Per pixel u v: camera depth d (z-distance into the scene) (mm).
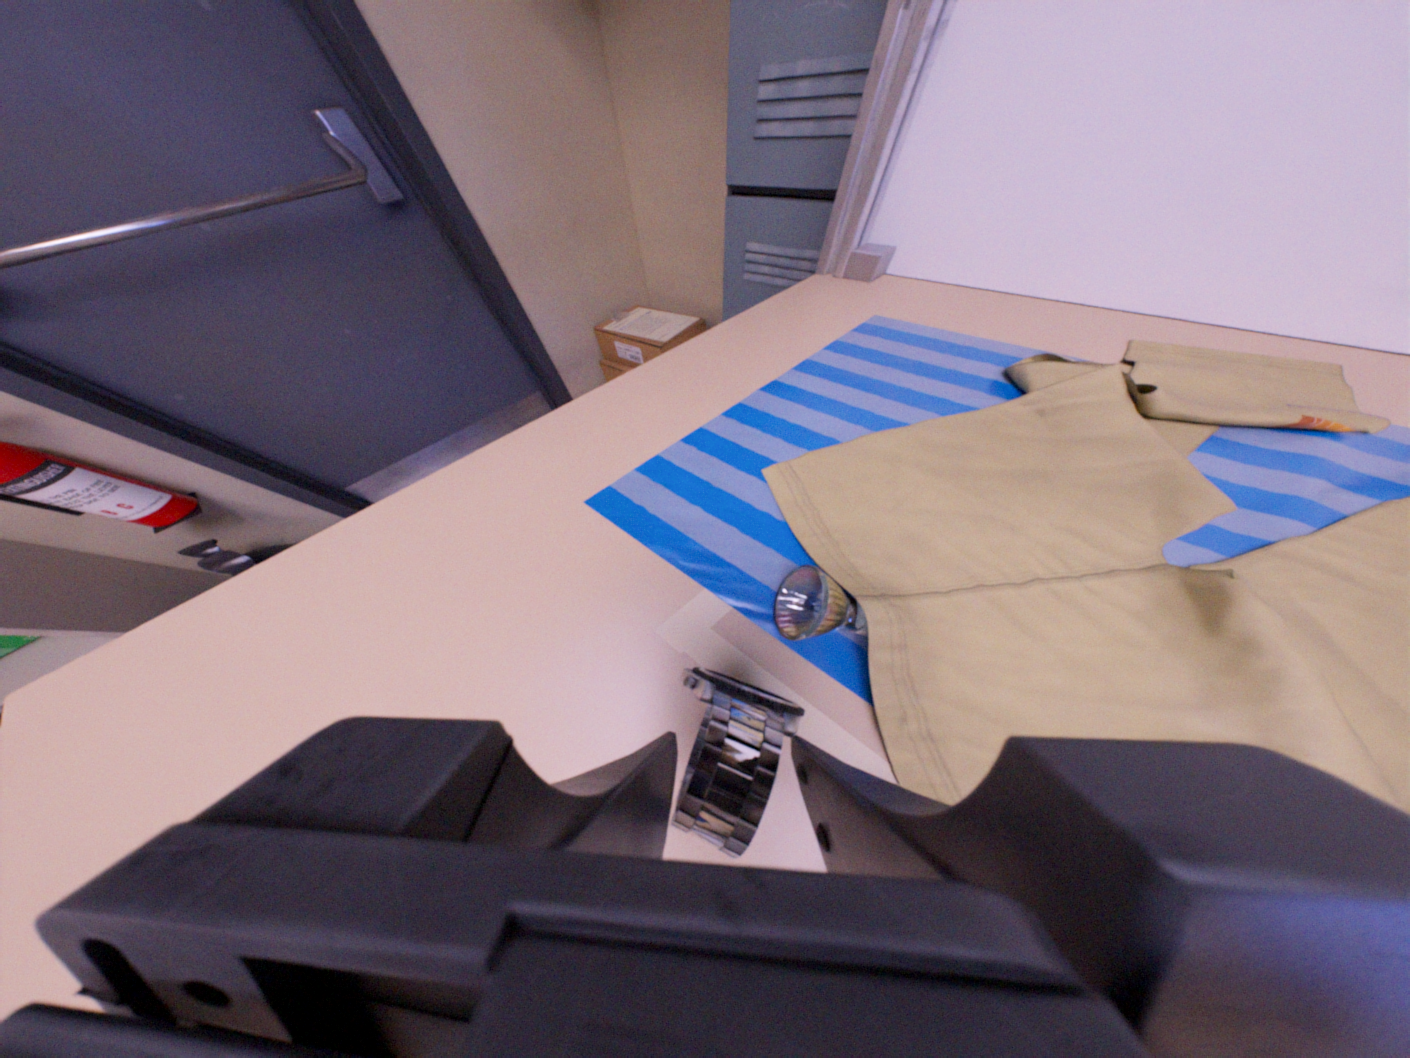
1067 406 254
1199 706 148
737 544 225
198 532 923
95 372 712
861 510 229
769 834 142
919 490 235
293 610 229
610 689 181
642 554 229
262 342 838
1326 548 184
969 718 157
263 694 198
